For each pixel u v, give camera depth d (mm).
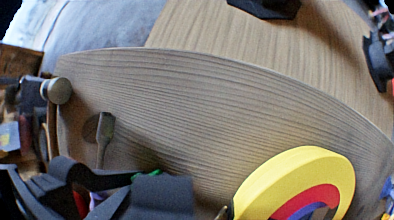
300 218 54
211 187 100
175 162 104
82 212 109
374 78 143
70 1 1646
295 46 205
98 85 117
